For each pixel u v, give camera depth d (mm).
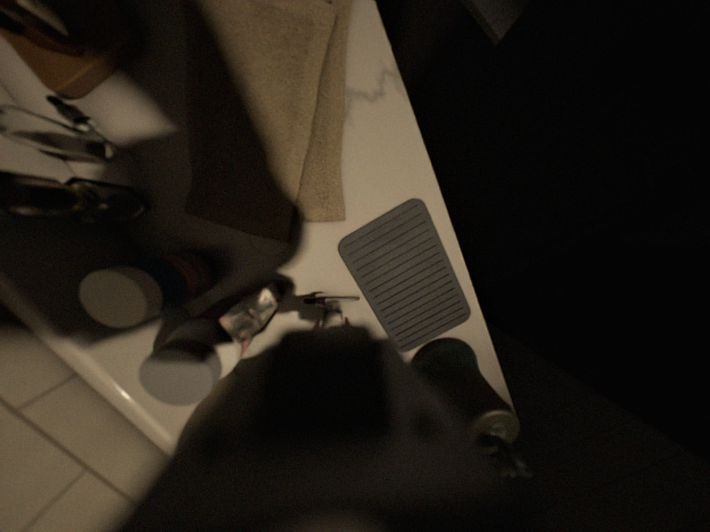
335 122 203
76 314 156
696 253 793
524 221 1139
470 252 1166
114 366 163
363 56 195
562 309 1311
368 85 201
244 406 51
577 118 1018
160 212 219
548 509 443
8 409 123
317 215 225
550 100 989
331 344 55
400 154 219
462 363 251
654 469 426
